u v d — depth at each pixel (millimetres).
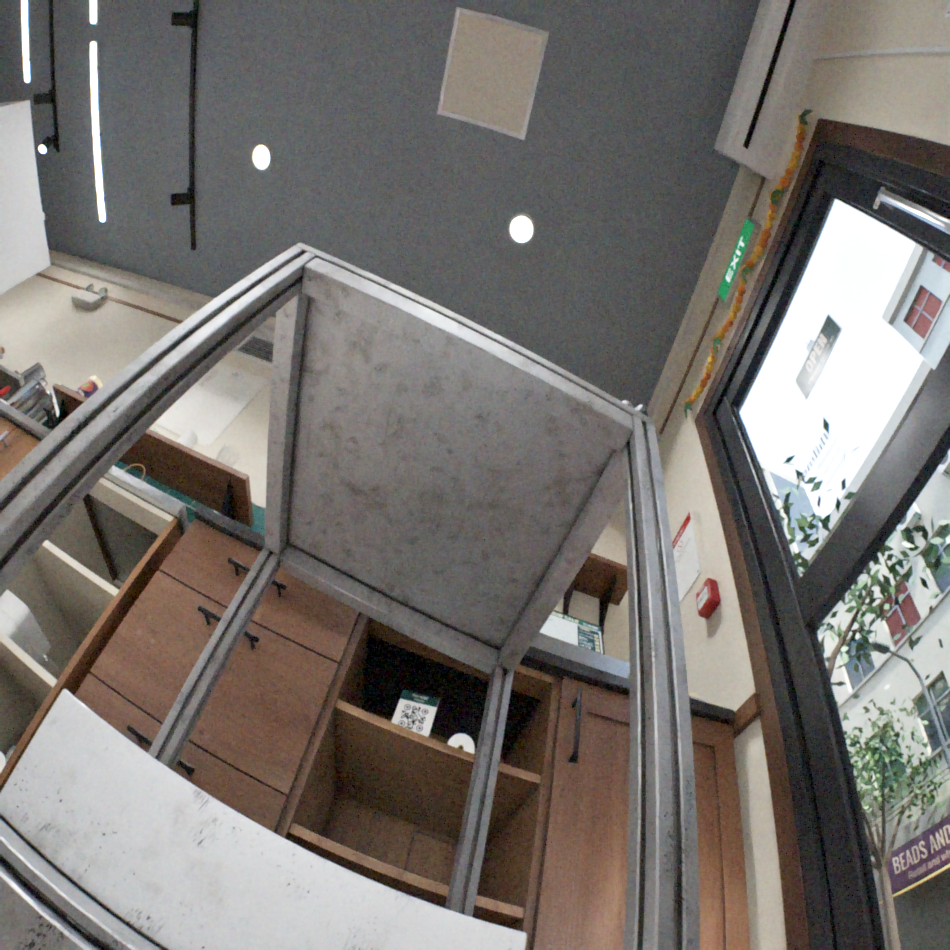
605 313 2669
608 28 1889
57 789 237
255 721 887
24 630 896
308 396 775
